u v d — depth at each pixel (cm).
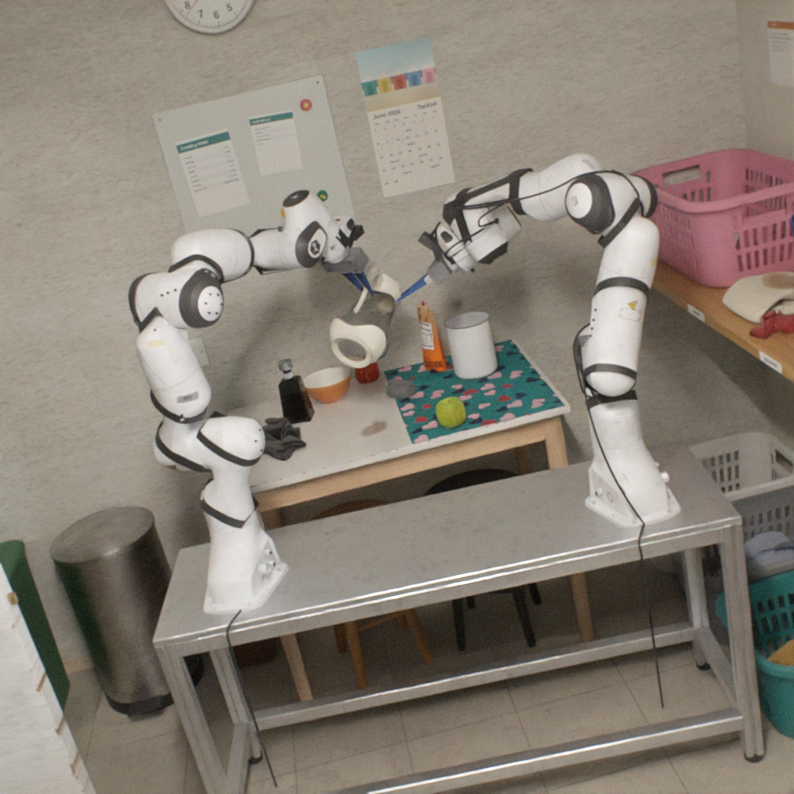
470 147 292.1
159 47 271.8
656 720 256.4
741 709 231.5
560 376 320.7
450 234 250.4
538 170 297.1
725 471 333.7
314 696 294.7
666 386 327.0
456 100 287.0
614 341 208.5
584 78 289.7
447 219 240.6
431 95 285.4
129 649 296.1
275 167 285.5
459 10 278.8
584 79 289.8
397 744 268.6
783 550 276.8
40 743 181.7
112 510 306.6
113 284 291.8
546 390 269.5
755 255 279.9
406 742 268.6
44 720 179.9
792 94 269.6
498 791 245.9
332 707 268.0
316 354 307.3
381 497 326.9
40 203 281.4
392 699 268.0
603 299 210.2
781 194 248.5
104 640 295.4
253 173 285.4
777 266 259.5
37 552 317.3
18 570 300.8
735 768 236.7
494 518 233.5
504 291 308.5
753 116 294.6
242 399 309.1
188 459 218.1
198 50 273.3
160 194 285.0
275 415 295.2
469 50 282.8
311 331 304.6
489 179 296.0
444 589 215.8
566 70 288.3
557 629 299.1
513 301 310.0
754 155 286.9
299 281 298.9
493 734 264.4
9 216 281.5
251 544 225.2
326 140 285.0
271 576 229.1
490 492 245.3
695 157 298.2
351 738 274.7
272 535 249.0
